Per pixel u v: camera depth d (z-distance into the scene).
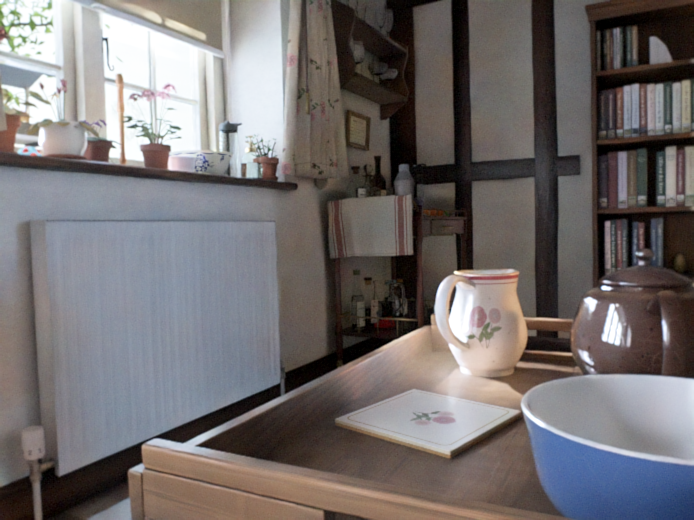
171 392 1.656
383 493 0.215
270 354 2.092
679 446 0.285
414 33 3.138
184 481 0.260
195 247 1.748
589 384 0.300
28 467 1.362
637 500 0.201
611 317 0.428
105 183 1.560
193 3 2.245
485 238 3.013
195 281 1.750
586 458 0.211
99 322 1.439
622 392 0.299
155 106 2.175
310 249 2.495
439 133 3.102
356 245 2.471
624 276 0.444
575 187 2.786
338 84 2.459
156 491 0.269
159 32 2.080
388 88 2.820
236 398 1.915
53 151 1.503
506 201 2.950
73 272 1.374
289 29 2.208
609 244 2.488
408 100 3.171
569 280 2.823
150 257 1.592
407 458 0.355
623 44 2.491
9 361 1.323
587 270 2.781
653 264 2.411
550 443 0.228
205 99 2.410
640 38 2.590
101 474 1.539
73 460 1.372
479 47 2.971
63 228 1.350
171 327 1.662
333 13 2.539
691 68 2.332
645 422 0.294
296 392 0.406
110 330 1.469
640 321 0.414
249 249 1.984
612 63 2.454
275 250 2.113
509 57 2.901
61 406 1.349
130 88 2.076
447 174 3.089
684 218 2.548
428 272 3.177
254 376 2.007
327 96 2.354
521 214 2.917
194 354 1.740
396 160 3.226
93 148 1.675
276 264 2.118
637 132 2.425
